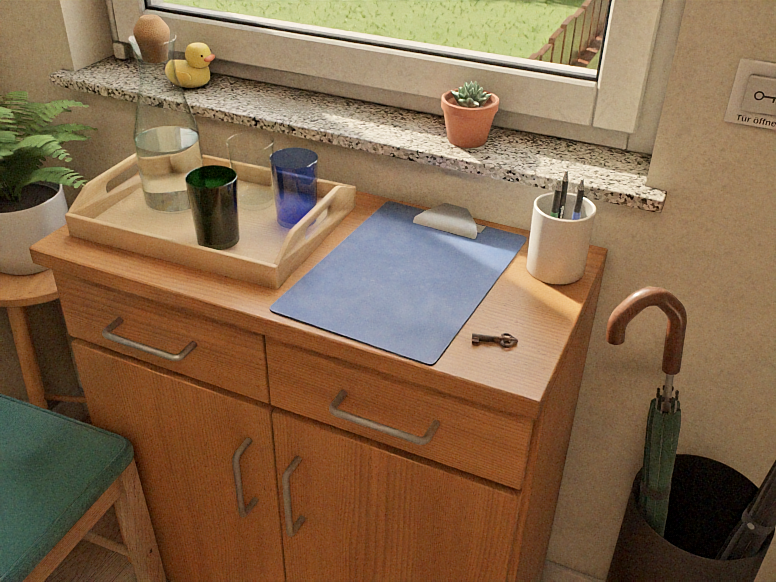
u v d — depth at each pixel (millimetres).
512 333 980
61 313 1832
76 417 1958
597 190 1089
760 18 932
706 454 1280
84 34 1430
